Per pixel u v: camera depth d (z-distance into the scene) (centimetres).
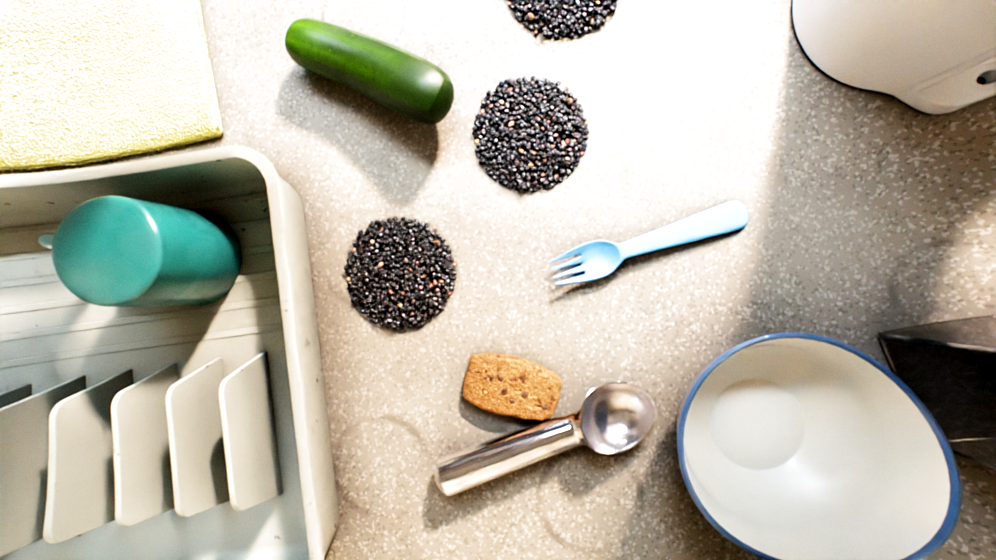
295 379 36.3
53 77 45.5
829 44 38.5
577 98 41.7
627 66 41.6
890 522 34.2
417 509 42.2
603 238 41.4
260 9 44.9
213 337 43.1
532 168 41.3
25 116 45.6
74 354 44.2
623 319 41.1
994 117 39.1
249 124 44.7
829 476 37.4
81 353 44.2
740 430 39.3
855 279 39.4
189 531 42.8
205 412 40.0
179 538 42.9
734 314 40.2
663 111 41.3
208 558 42.4
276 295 42.7
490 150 42.0
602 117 41.7
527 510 41.3
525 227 42.1
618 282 41.2
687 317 40.6
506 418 41.7
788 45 40.5
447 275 42.2
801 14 39.6
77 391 43.4
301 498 42.0
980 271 38.8
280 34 44.7
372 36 43.8
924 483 33.7
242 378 38.6
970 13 33.6
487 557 41.5
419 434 42.4
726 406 39.4
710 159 40.8
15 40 45.8
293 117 44.3
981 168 39.0
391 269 42.5
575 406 41.2
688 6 41.3
